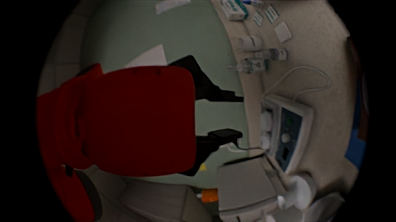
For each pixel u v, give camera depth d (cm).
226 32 31.7
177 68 7.1
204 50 36.3
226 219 22.2
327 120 8.2
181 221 32.4
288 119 17.2
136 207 37.8
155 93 6.2
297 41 10.5
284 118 19.3
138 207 38.3
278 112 21.8
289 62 16.7
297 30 8.5
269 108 26.7
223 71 38.5
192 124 8.1
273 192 22.6
